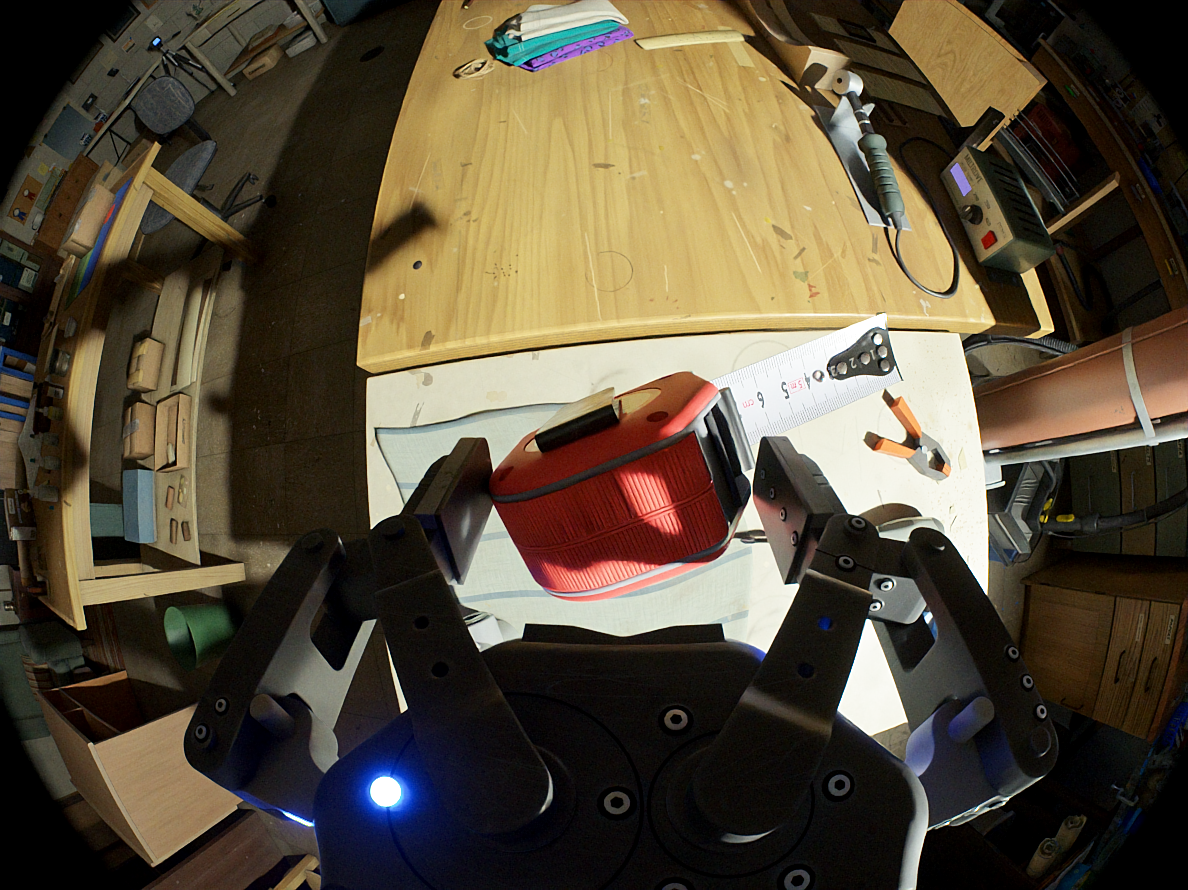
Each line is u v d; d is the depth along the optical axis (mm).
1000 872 417
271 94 1432
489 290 337
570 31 351
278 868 871
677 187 342
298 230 1257
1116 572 646
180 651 858
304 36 1407
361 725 1056
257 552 1127
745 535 327
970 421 330
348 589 76
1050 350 452
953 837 742
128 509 880
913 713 58
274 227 1270
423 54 387
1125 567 631
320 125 1336
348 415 1162
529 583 329
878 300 325
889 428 333
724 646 58
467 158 355
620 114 355
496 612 328
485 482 117
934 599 60
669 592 325
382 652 1083
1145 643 368
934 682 54
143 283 974
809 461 107
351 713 1061
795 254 332
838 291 327
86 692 706
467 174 352
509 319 333
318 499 1138
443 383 350
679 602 324
